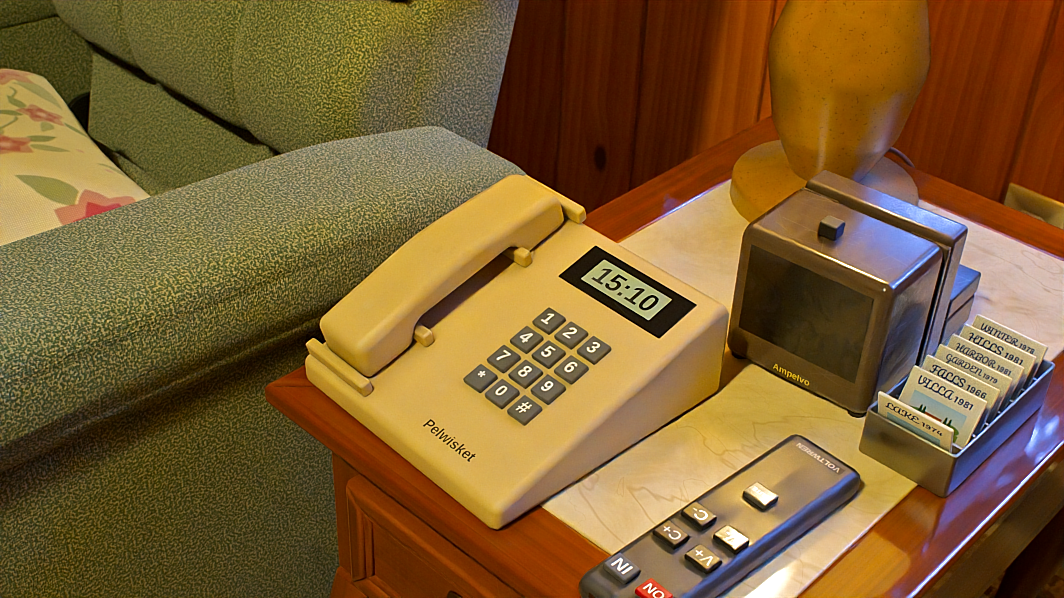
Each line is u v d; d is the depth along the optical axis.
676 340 0.814
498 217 0.866
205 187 0.984
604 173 1.899
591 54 1.822
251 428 0.994
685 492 0.796
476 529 0.765
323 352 0.843
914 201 1.051
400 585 0.885
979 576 0.920
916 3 0.951
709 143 1.736
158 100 1.408
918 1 0.952
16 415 0.810
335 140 1.136
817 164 1.023
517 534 0.763
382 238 0.992
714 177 1.109
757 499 0.760
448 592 0.839
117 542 0.942
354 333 0.822
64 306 0.836
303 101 1.136
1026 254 1.027
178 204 0.959
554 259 0.881
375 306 0.832
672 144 1.783
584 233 0.893
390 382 0.831
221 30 1.199
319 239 0.952
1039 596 1.516
